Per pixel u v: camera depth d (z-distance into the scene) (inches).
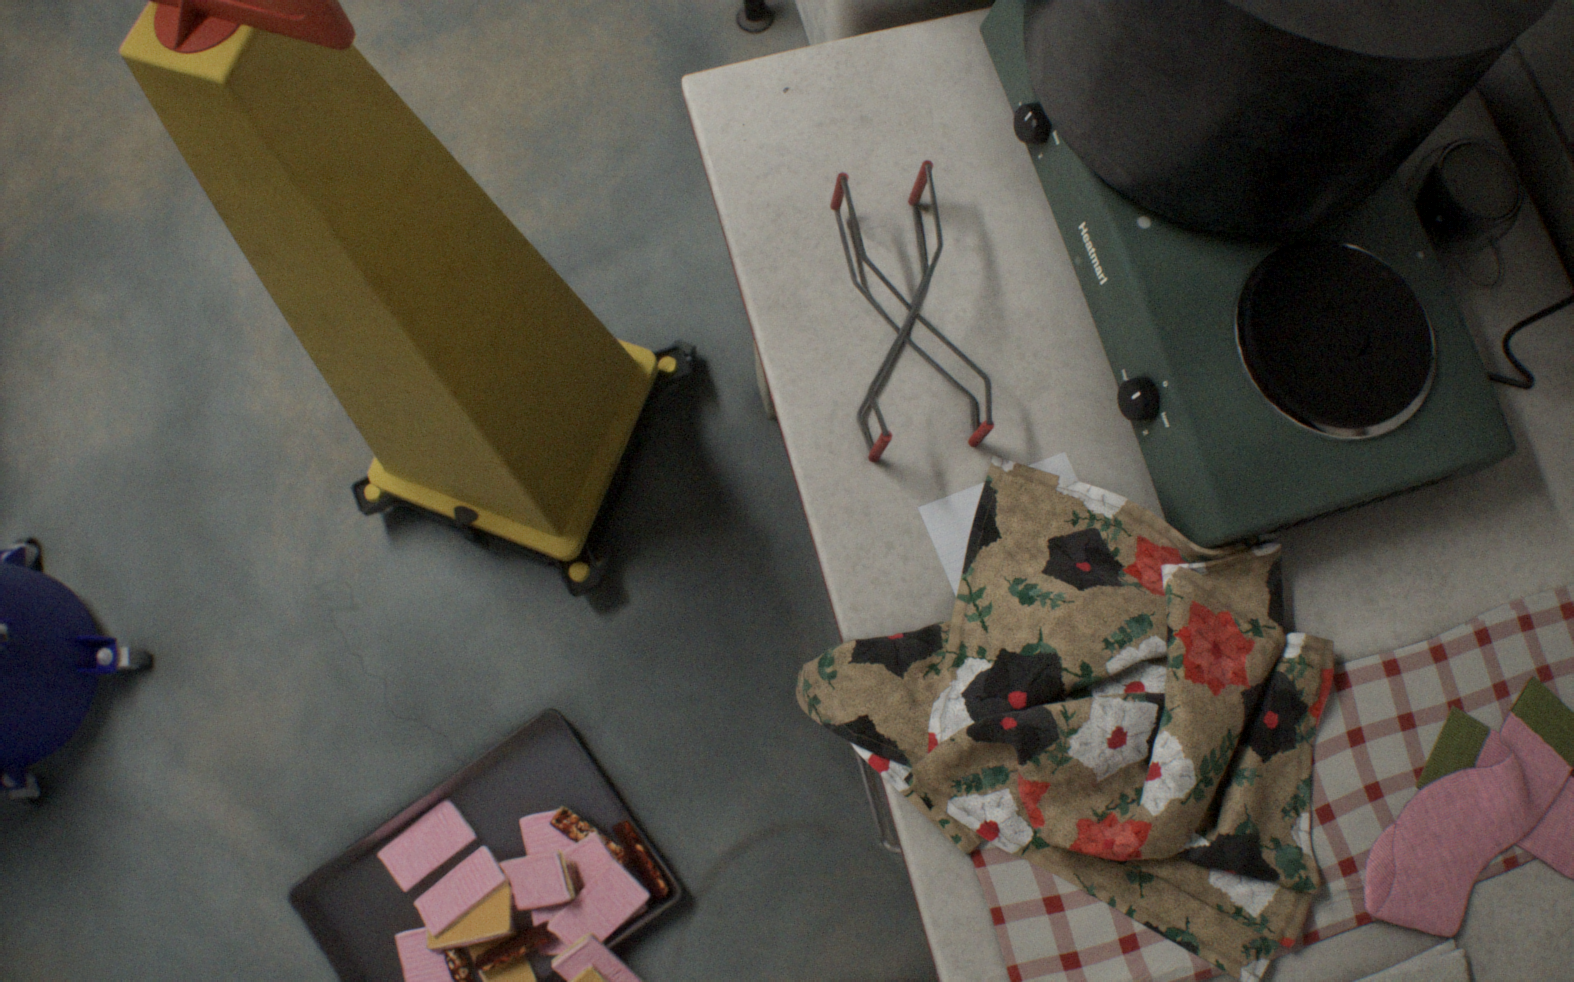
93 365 69.33
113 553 66.40
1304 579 34.73
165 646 65.02
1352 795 33.05
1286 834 32.54
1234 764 32.69
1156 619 33.06
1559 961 31.70
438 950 59.45
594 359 56.31
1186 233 34.28
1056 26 31.30
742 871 61.63
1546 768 32.77
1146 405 33.62
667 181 71.33
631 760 63.13
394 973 60.52
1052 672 32.45
